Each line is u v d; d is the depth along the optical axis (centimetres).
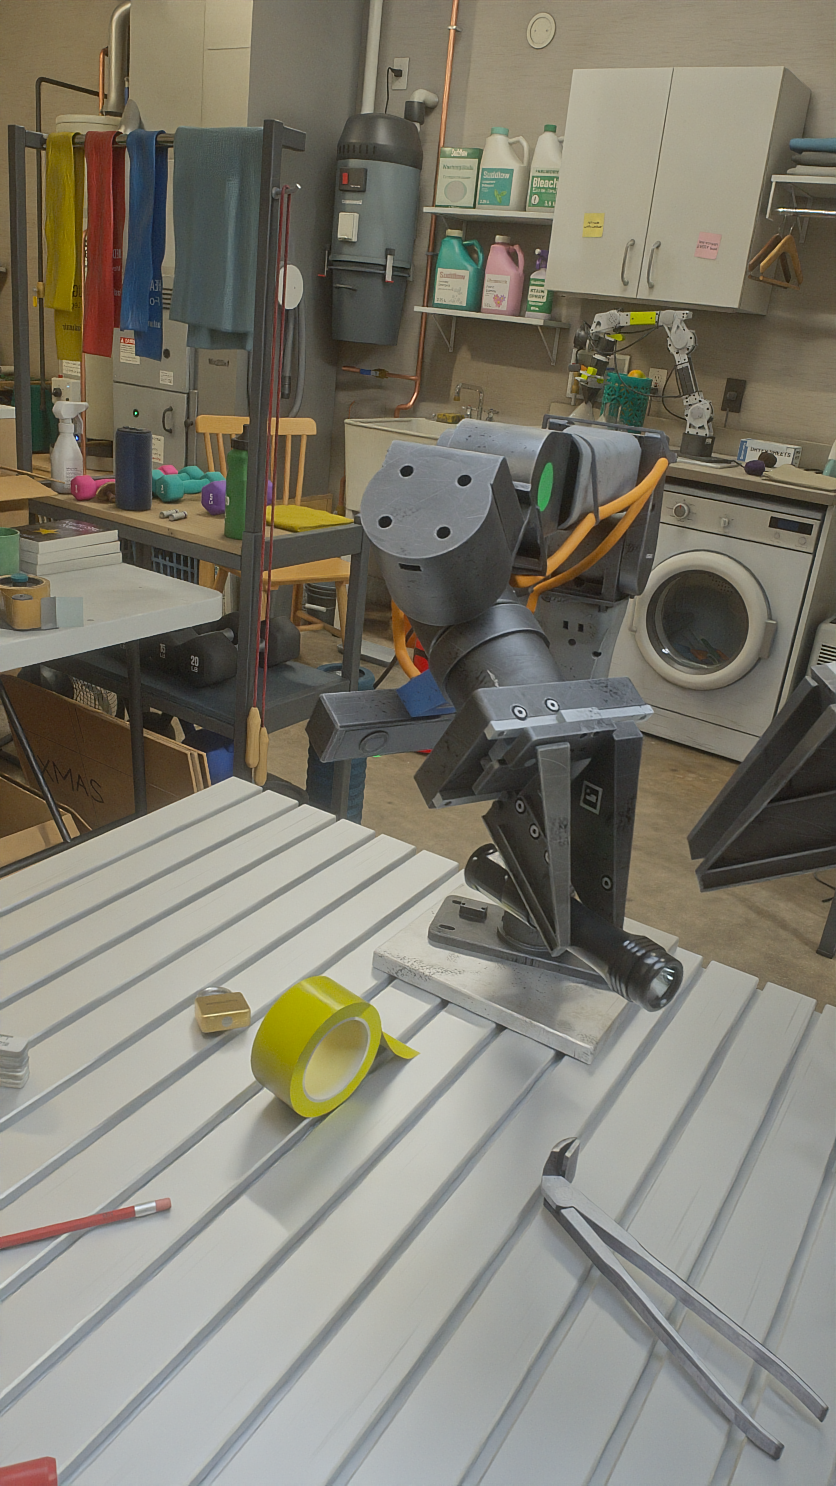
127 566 208.2
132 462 215.5
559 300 402.6
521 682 50.1
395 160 393.1
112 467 480.0
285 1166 71.5
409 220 407.3
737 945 241.3
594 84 342.7
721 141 326.1
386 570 48.3
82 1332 59.1
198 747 250.9
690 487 331.3
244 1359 57.9
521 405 423.4
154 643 231.7
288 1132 74.5
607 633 80.7
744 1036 90.6
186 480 235.8
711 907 256.6
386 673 345.1
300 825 118.8
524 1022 87.1
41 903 98.4
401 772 312.8
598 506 62.6
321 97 404.4
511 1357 59.7
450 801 50.8
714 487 338.3
